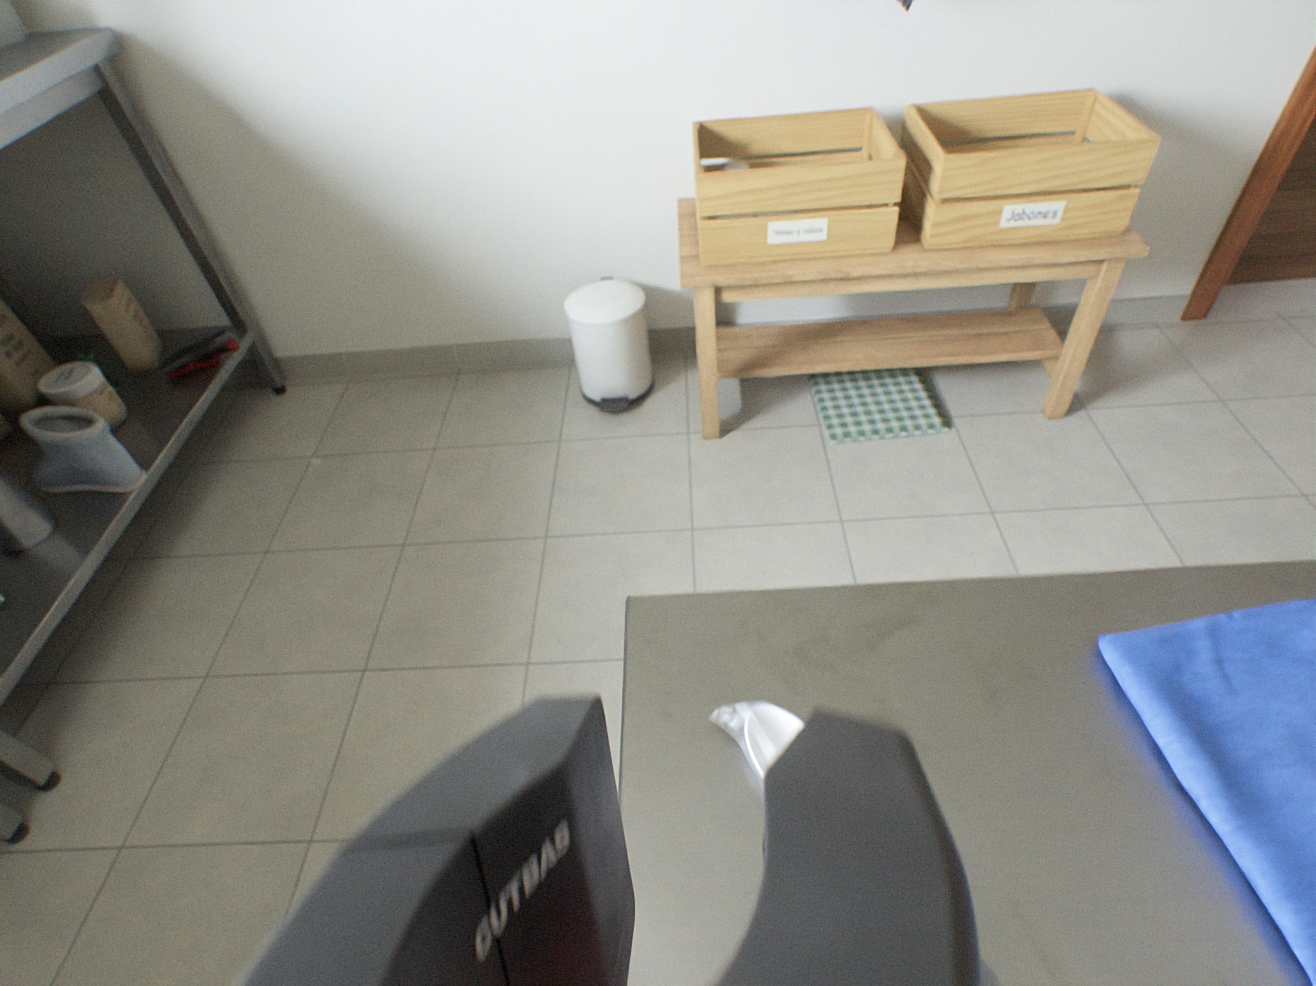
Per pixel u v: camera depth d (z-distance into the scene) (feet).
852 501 5.449
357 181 5.825
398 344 6.923
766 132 5.336
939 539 5.131
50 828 4.183
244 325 6.432
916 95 5.376
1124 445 5.625
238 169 5.757
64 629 5.198
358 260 6.310
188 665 4.895
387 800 4.138
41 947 3.750
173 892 3.880
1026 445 5.712
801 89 5.349
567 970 0.405
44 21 5.062
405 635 4.927
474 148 5.647
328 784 4.232
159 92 5.366
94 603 5.346
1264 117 5.495
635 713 1.207
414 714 4.506
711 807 1.090
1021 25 5.060
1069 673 1.192
